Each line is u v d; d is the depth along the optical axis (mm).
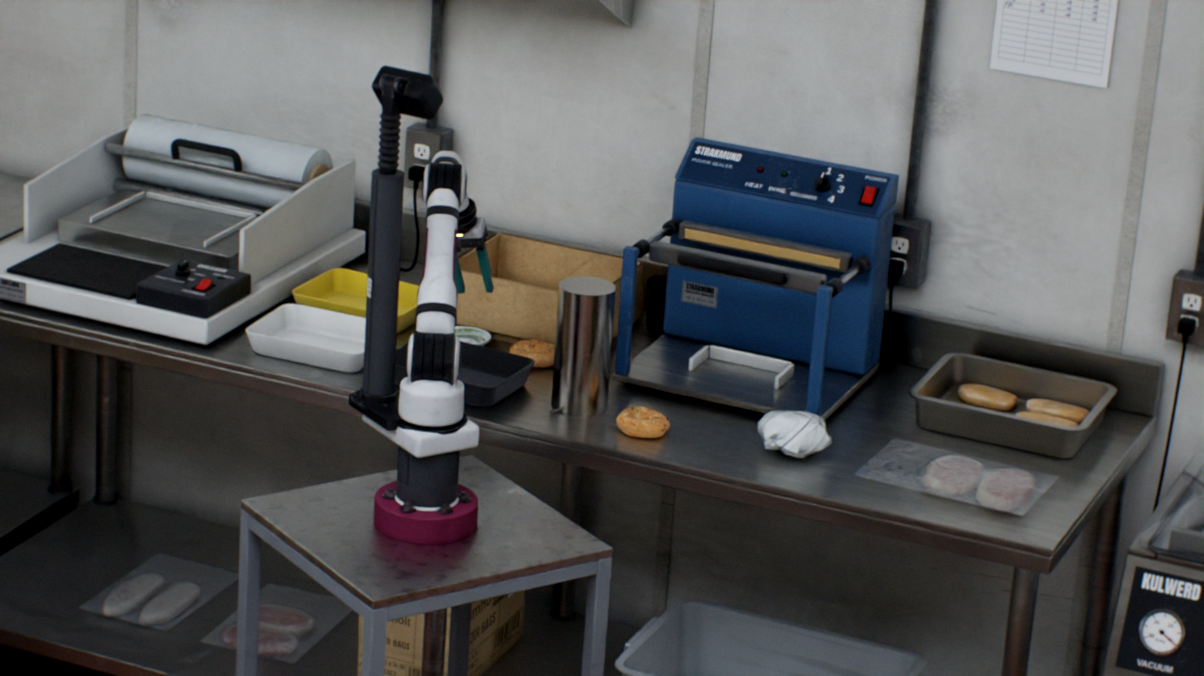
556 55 5929
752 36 5753
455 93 6041
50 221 5995
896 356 5795
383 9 6052
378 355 5031
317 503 5143
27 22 6398
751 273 5415
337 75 6137
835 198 5583
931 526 5111
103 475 6567
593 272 5920
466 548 5014
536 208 6043
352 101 6140
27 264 5794
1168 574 5143
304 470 6444
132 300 5675
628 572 6199
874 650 5796
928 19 5572
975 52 5587
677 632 5904
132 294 5679
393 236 4966
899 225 5682
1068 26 5497
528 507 5185
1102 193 5567
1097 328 5646
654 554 6162
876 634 6013
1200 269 5502
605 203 5979
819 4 5681
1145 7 5436
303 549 4976
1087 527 5766
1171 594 5140
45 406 6669
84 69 6375
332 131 6179
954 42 5597
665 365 5638
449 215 5052
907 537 5135
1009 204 5645
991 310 5719
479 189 6082
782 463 5305
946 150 5664
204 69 6258
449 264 5020
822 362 5407
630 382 5572
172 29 6261
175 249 5850
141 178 6154
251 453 6486
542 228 6050
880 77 5674
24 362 6657
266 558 6389
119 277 5760
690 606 5923
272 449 6462
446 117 6065
